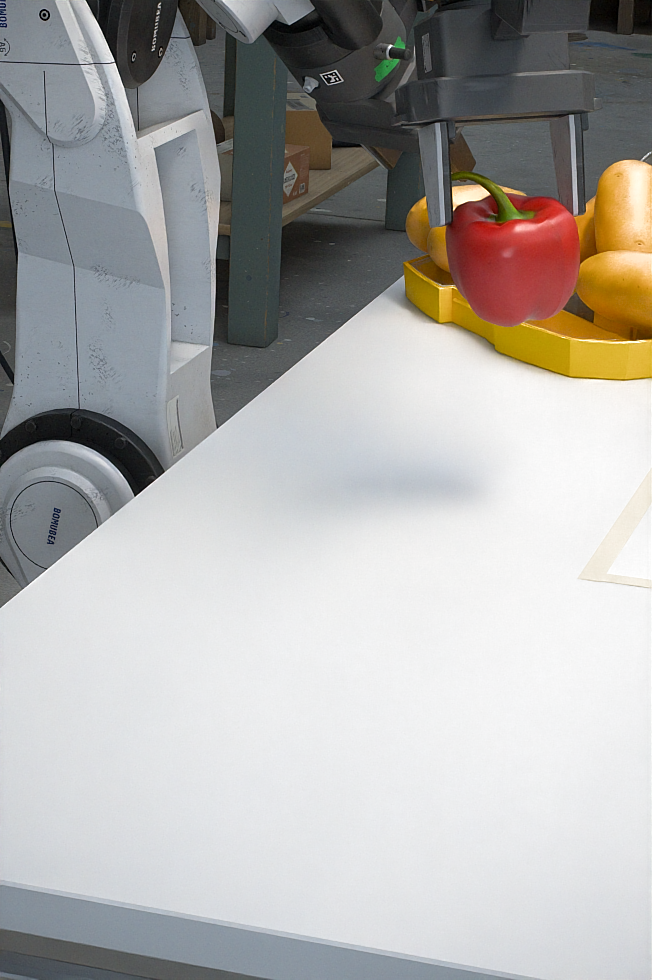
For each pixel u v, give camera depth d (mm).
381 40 1801
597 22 8931
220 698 1224
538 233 1482
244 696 1228
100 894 1027
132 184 1650
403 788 1136
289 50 1788
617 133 6824
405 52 1785
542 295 1497
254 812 1106
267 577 1387
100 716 1198
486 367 1818
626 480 1579
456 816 1110
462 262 1494
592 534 1479
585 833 1100
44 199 1676
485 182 1503
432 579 1395
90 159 1654
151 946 1022
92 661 1262
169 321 1707
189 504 1499
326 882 1046
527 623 1337
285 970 1007
